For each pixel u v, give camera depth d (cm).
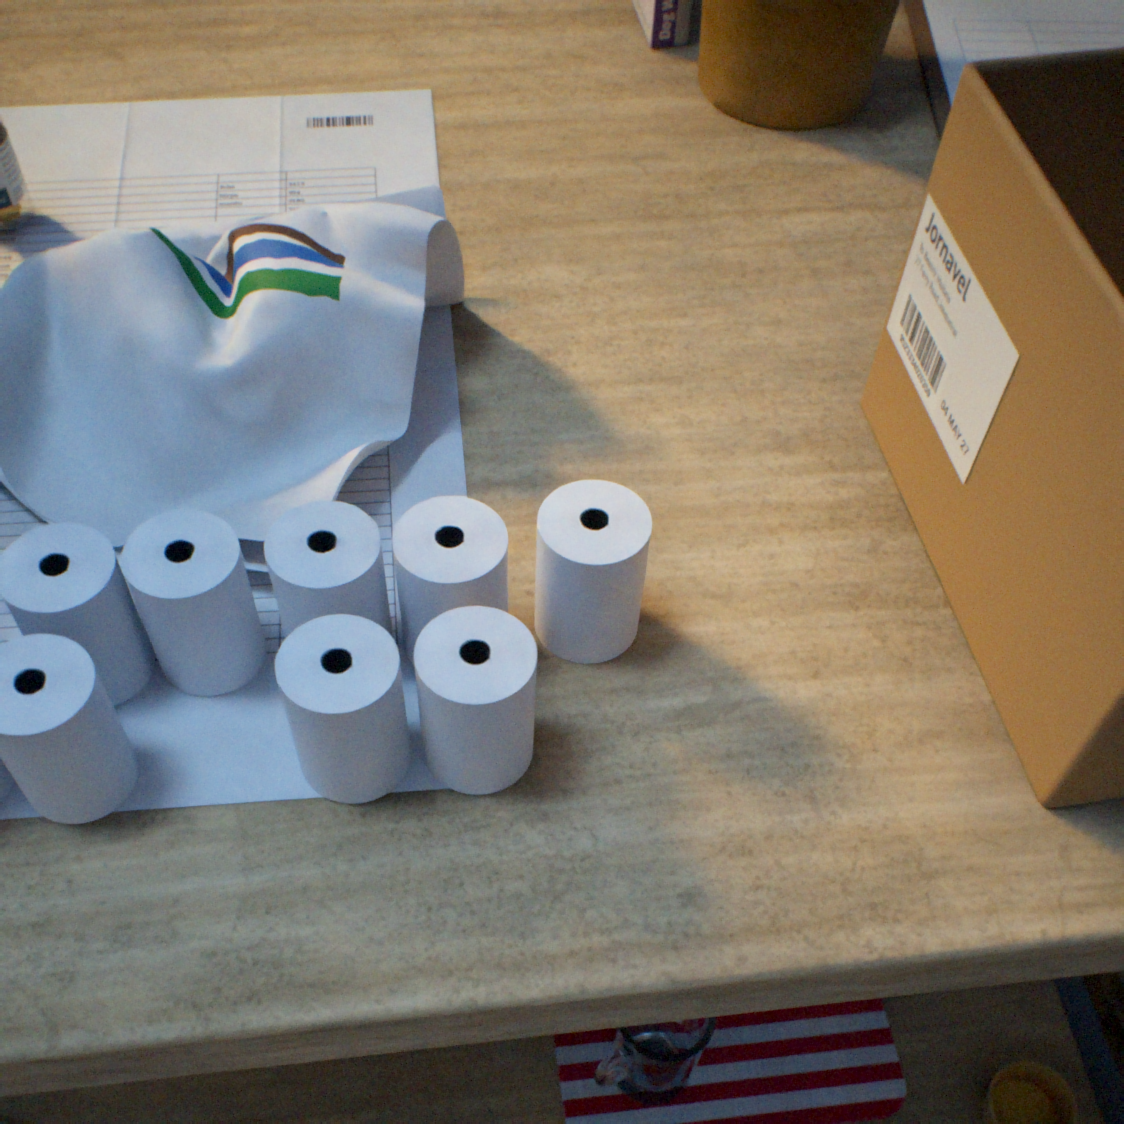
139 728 46.9
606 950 42.5
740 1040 109.9
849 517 52.7
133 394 51.5
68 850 44.3
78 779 42.6
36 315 53.8
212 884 43.7
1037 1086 107.6
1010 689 46.3
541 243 61.9
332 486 48.8
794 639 49.4
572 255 61.4
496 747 43.0
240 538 48.3
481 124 67.0
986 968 43.9
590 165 65.2
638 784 45.9
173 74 69.2
